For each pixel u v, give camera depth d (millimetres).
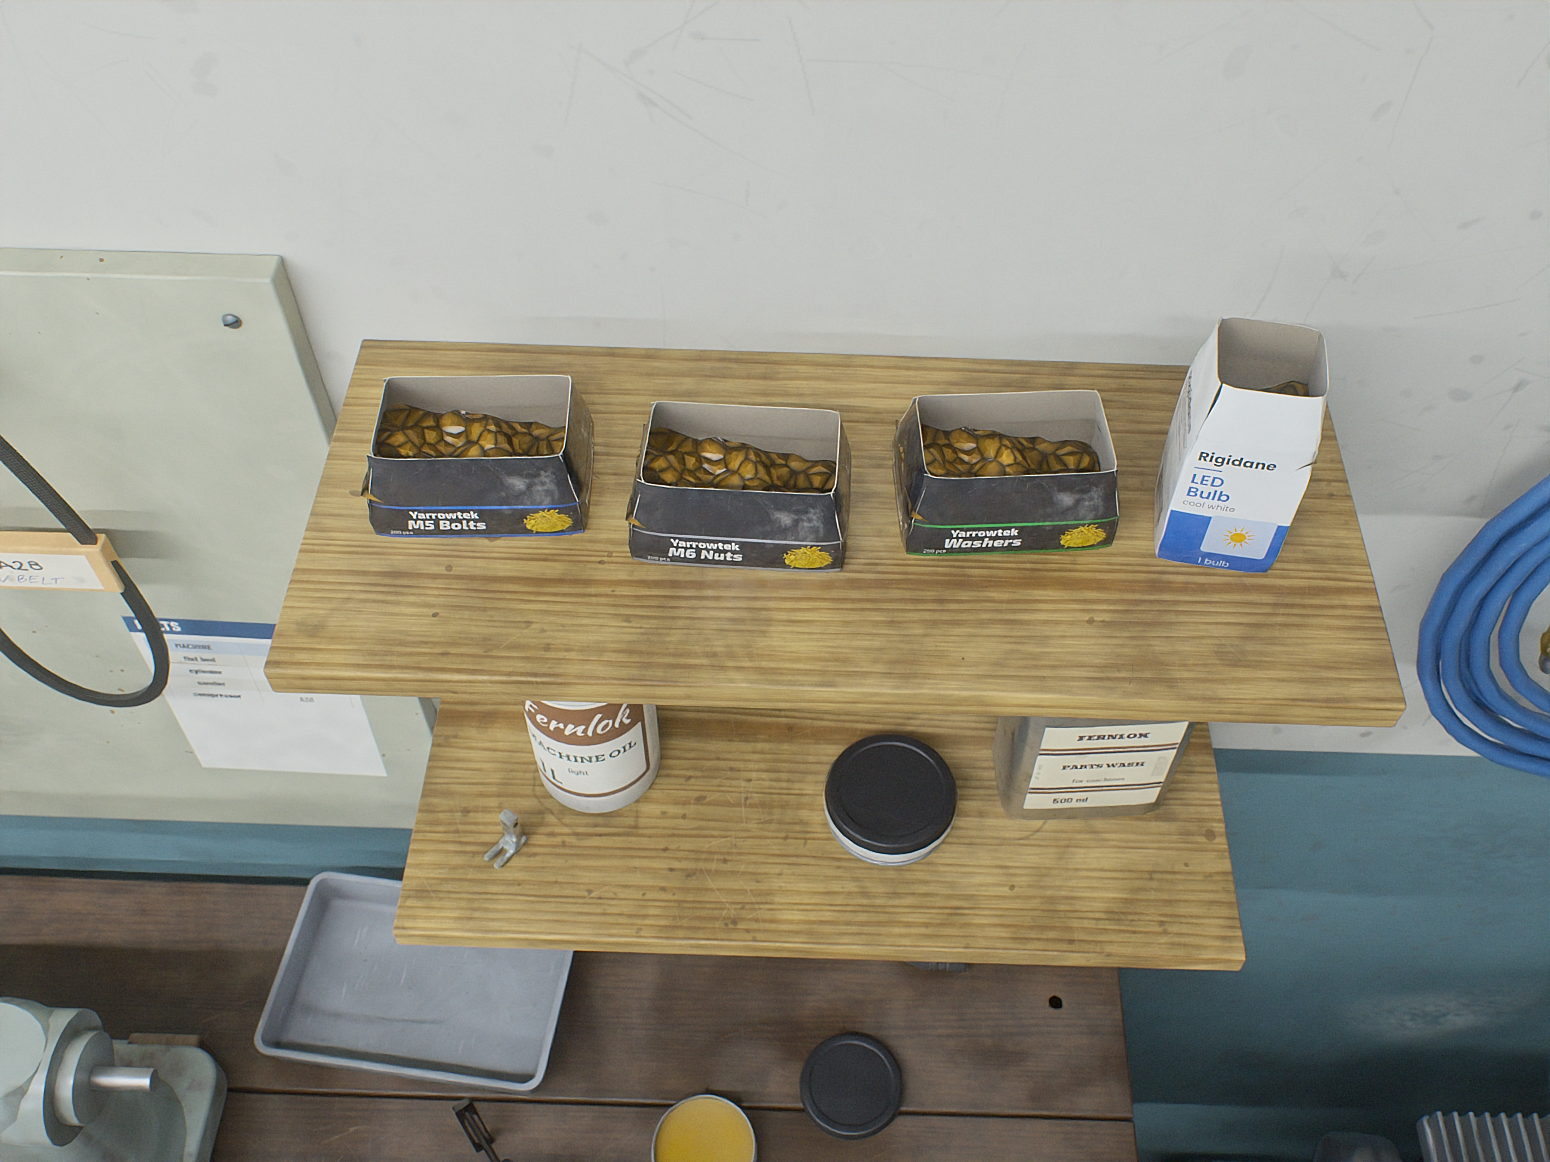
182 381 840
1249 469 687
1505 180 734
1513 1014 1605
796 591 735
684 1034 1268
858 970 1306
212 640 1047
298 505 926
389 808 1242
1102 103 705
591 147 732
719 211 762
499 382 752
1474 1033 1652
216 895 1337
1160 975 1540
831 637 718
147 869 1398
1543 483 821
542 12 674
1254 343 700
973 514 726
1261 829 1280
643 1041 1263
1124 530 763
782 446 770
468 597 728
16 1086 921
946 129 719
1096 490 721
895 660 710
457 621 719
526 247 784
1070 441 784
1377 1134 1948
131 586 932
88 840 1353
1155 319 814
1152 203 751
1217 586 742
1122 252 777
